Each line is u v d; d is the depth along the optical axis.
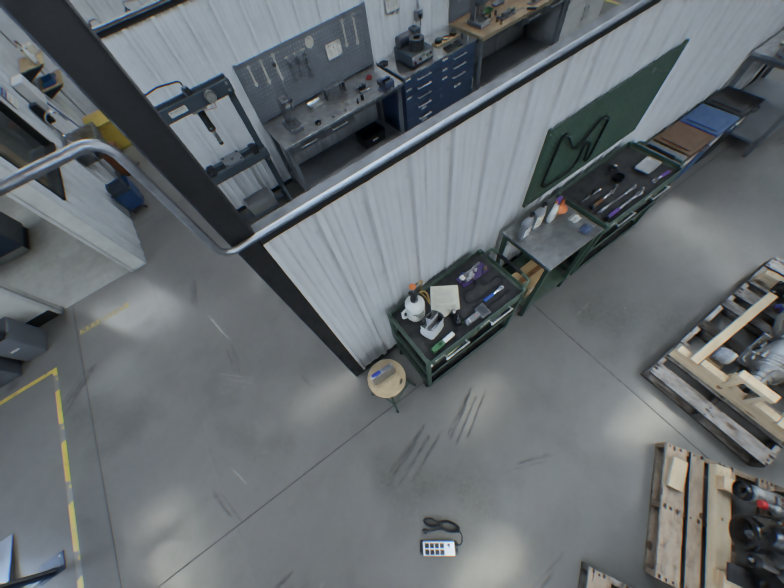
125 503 2.836
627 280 3.138
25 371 3.667
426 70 3.857
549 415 2.680
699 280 3.035
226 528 2.631
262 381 3.192
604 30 1.565
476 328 2.205
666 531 2.133
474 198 2.018
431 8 3.988
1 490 3.053
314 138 3.602
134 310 3.859
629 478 2.403
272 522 2.604
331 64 3.710
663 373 2.583
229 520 2.656
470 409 2.791
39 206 3.138
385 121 4.728
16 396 3.526
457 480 2.556
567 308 3.093
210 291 3.828
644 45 1.907
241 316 3.595
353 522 2.524
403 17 3.870
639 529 2.259
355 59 3.829
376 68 3.957
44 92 4.600
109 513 2.816
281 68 3.441
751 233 3.182
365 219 1.546
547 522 2.351
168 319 3.722
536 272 2.900
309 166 4.345
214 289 3.833
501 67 4.784
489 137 1.646
